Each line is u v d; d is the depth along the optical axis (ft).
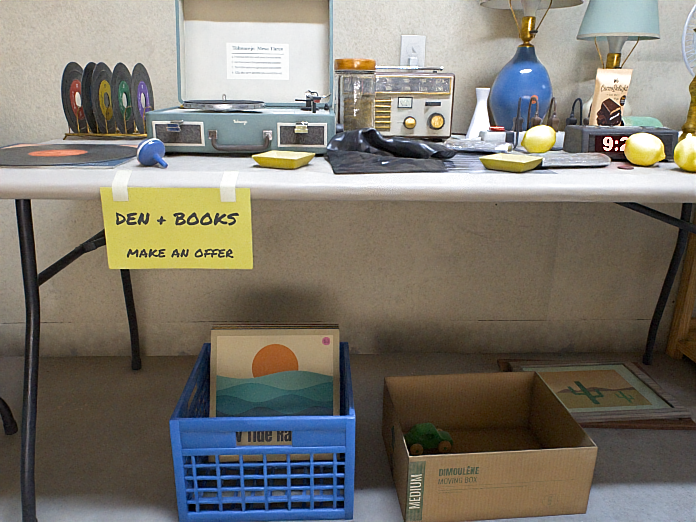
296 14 4.437
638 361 6.160
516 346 6.295
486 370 5.917
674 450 4.676
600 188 3.027
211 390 4.454
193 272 5.845
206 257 3.032
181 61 4.312
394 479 4.214
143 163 3.110
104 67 4.397
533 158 3.278
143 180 2.929
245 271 5.868
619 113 3.922
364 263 5.902
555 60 5.351
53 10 5.016
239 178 2.972
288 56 4.467
